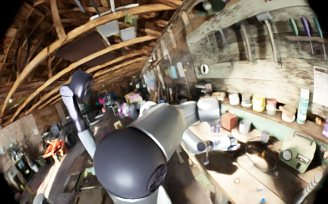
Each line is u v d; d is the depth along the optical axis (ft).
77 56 5.401
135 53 10.838
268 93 1.782
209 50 3.283
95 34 4.163
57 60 9.311
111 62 10.365
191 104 0.999
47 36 4.701
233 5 1.517
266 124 1.720
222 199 1.565
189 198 3.364
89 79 0.895
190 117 0.904
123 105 17.279
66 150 9.102
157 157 0.363
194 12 1.696
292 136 0.881
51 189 3.494
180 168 5.170
